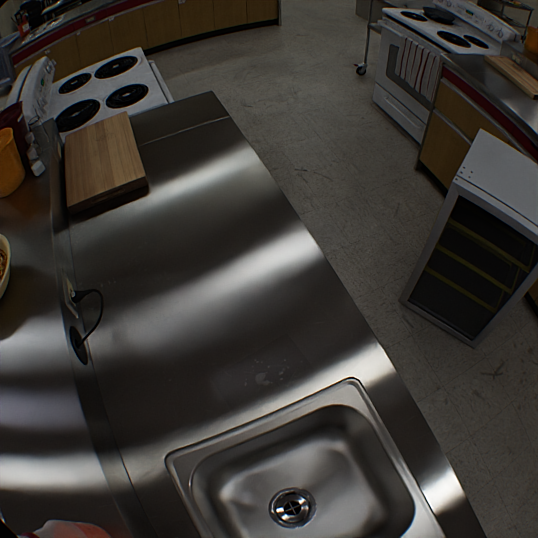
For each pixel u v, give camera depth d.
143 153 1.276
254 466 0.896
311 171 2.505
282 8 4.380
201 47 3.668
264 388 0.832
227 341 0.895
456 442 1.537
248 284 0.978
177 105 1.435
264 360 0.868
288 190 2.414
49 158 1.081
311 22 4.033
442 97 1.952
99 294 0.889
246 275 0.993
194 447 0.756
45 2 4.489
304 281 0.979
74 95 1.586
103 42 3.215
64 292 0.849
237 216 1.101
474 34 2.069
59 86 1.683
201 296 0.962
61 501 0.534
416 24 2.020
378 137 2.704
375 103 2.963
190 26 3.546
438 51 1.964
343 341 0.887
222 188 1.164
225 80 3.204
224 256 1.027
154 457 0.743
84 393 0.713
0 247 0.825
